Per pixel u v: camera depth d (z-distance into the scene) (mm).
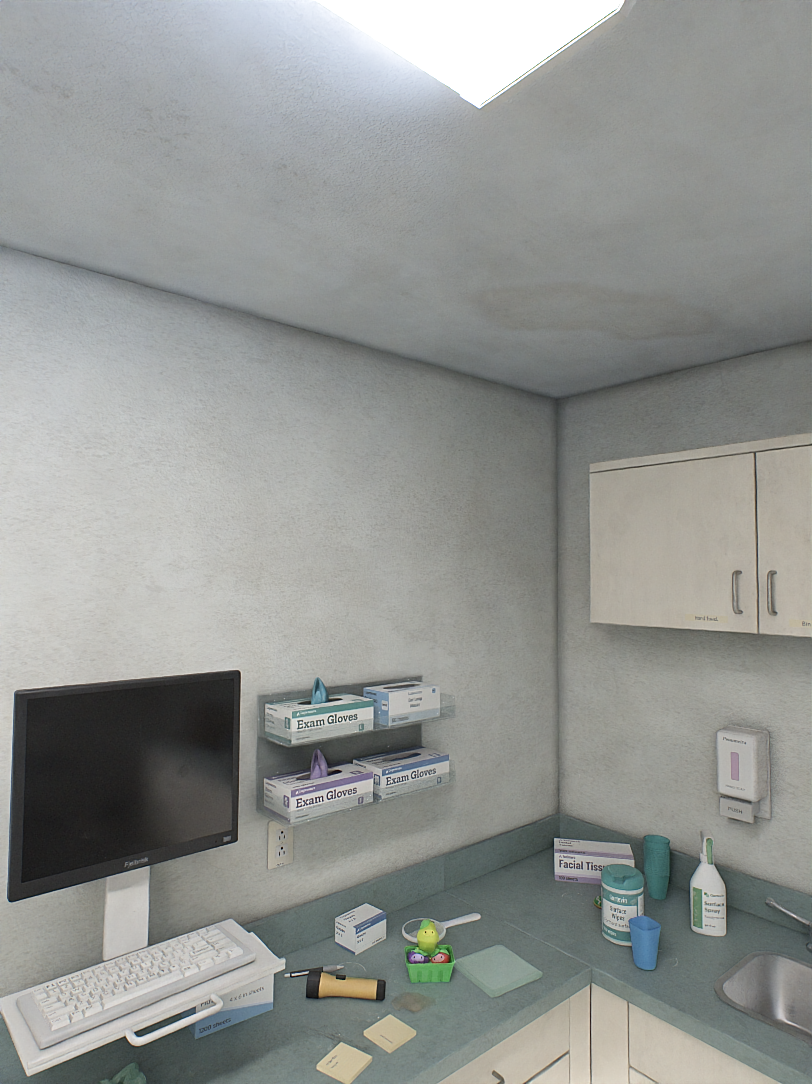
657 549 1842
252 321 1710
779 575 1606
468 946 1735
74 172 1105
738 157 1054
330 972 1618
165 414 1559
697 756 2062
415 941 1747
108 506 1471
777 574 1610
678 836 2098
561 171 1093
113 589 1472
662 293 1562
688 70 874
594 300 1604
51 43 836
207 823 1344
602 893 1792
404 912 1908
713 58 854
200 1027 1389
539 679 2388
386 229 1280
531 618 2371
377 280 1502
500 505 2286
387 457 1977
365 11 694
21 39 830
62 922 1387
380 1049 1357
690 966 1653
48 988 1128
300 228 1278
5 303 1357
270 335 1742
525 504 2370
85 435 1446
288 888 1722
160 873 1517
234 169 1093
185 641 1571
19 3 778
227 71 881
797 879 1842
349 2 683
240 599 1664
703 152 1042
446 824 2079
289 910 1711
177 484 1571
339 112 957
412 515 2032
